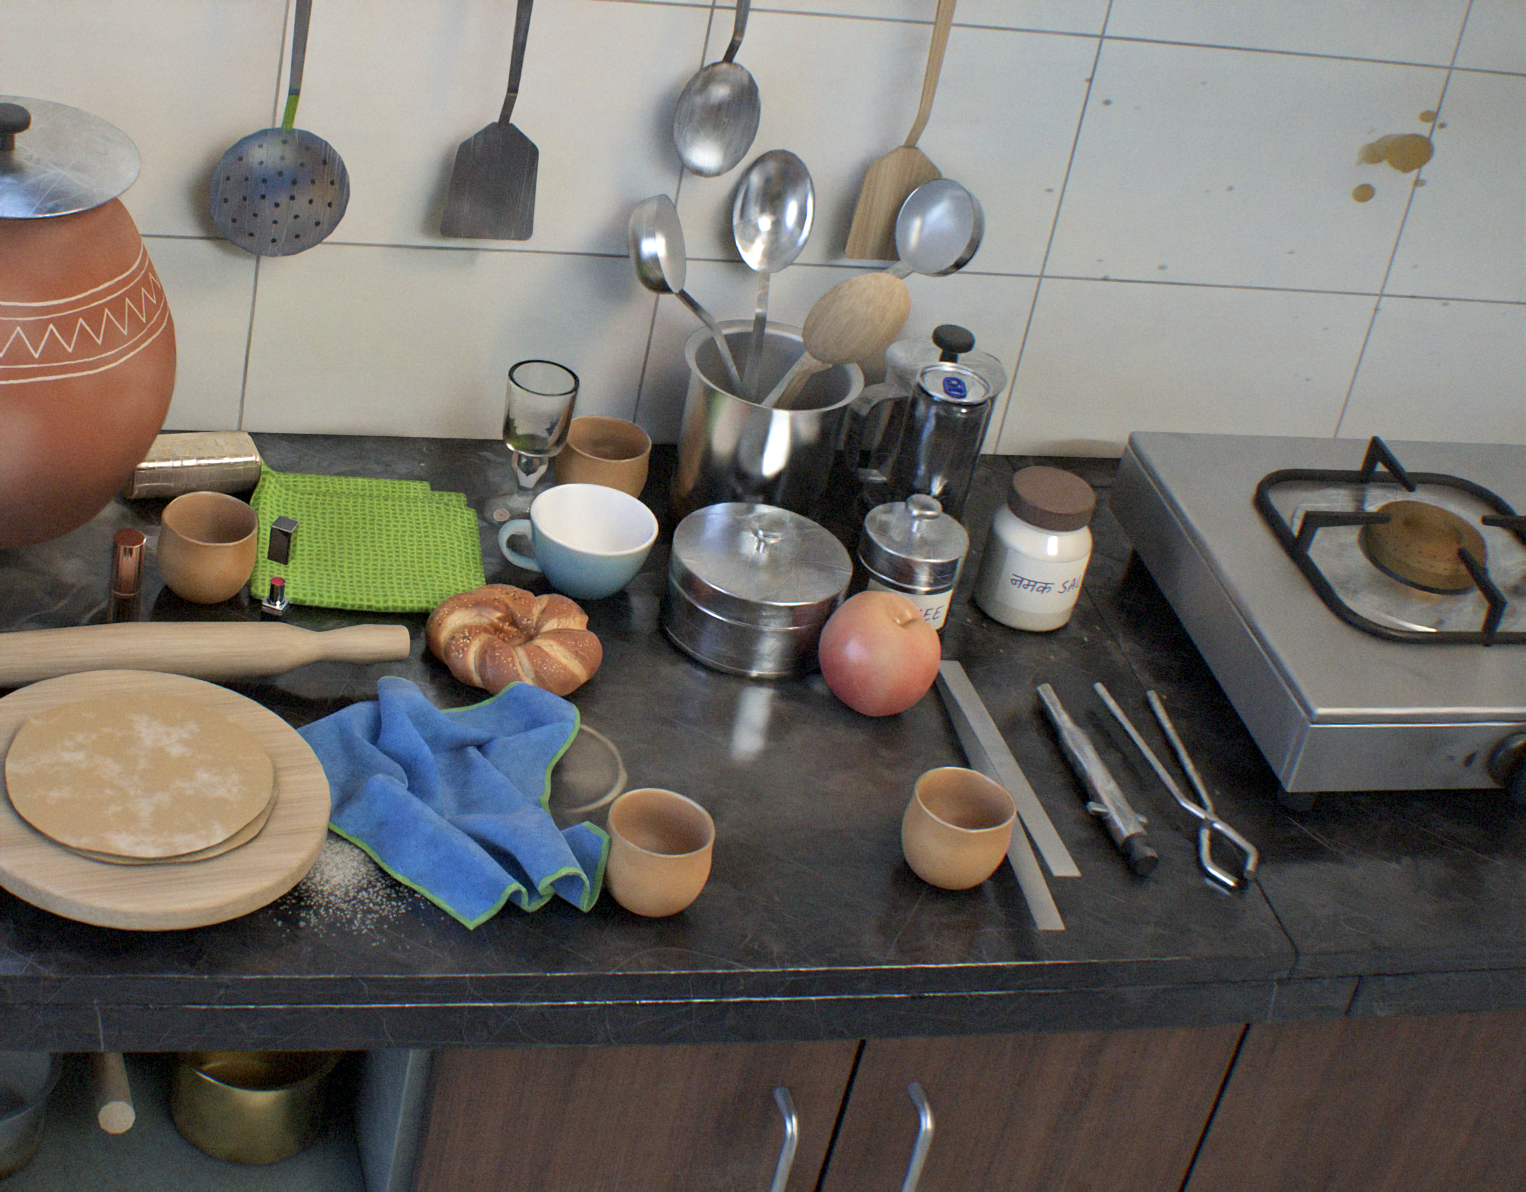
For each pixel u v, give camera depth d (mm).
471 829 1700
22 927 1615
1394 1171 1914
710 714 1885
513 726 1834
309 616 1921
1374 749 1831
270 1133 1829
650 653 1936
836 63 2027
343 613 1929
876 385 2068
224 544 1879
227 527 1942
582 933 1677
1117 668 1995
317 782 1709
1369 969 1762
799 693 1919
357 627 1847
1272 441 2109
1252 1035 1808
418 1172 1752
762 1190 1807
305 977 1614
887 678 1864
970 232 2036
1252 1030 1805
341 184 1985
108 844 1624
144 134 1971
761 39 2007
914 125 2024
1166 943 1736
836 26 2011
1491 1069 1873
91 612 1891
